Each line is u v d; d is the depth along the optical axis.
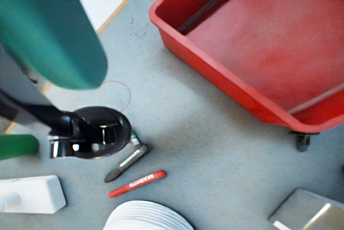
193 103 0.194
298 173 0.165
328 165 0.157
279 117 0.119
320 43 0.148
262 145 0.174
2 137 0.242
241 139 0.180
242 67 0.171
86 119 0.096
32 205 0.271
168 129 0.208
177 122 0.203
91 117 0.097
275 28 0.158
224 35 0.174
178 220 0.193
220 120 0.186
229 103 0.181
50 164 0.289
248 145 0.179
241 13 0.167
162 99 0.207
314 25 0.148
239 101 0.165
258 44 0.164
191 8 0.167
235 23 0.169
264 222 0.181
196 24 0.182
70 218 0.285
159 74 0.205
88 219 0.271
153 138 0.216
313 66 0.152
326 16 0.145
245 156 0.181
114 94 0.230
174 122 0.204
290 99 0.160
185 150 0.203
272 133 0.170
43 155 0.293
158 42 0.201
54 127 0.058
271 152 0.172
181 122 0.201
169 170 0.213
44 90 0.276
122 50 0.219
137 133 0.224
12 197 0.269
